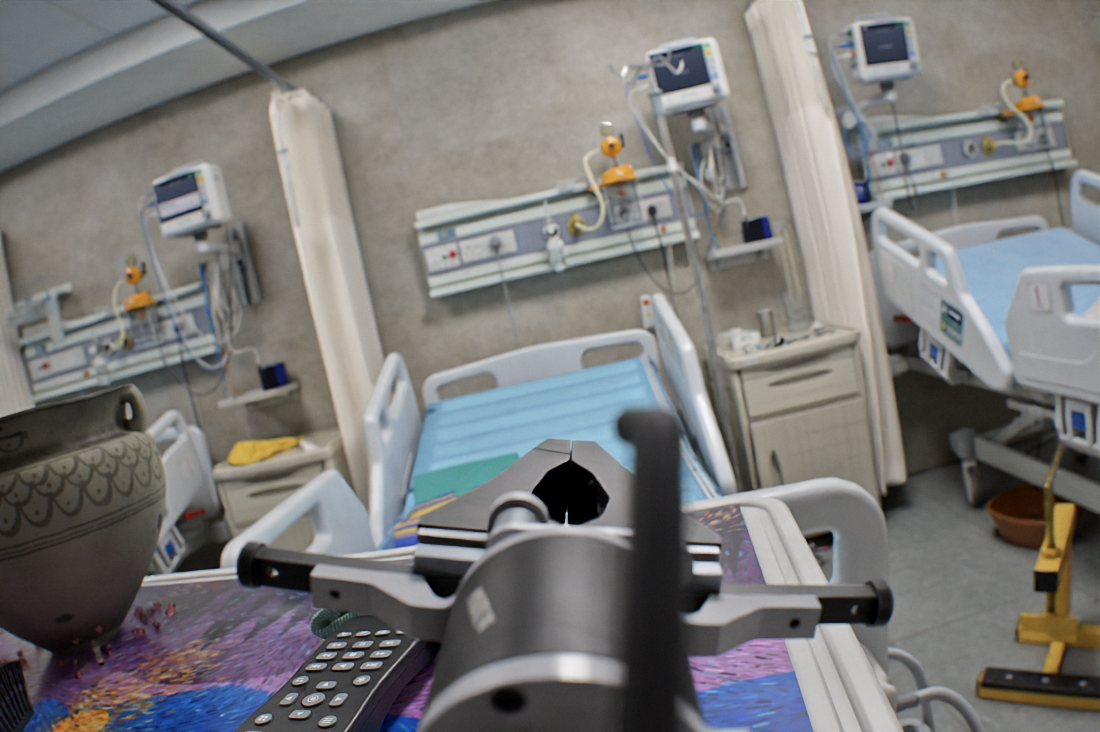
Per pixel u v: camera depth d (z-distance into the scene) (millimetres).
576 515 243
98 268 2894
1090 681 1196
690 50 2357
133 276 2697
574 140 2786
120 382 2944
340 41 2765
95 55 2344
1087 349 1358
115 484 461
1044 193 2739
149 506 498
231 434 2950
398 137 2804
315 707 304
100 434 474
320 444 2558
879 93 2724
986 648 1541
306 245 2484
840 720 259
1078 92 2681
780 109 2584
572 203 2749
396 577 174
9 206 2877
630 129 2775
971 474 2352
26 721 359
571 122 2779
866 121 2491
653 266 2829
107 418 487
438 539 184
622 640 56
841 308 2490
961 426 2856
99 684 415
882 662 709
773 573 410
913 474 2880
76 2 1988
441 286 2806
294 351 2905
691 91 2390
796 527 466
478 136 2795
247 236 2861
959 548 2108
